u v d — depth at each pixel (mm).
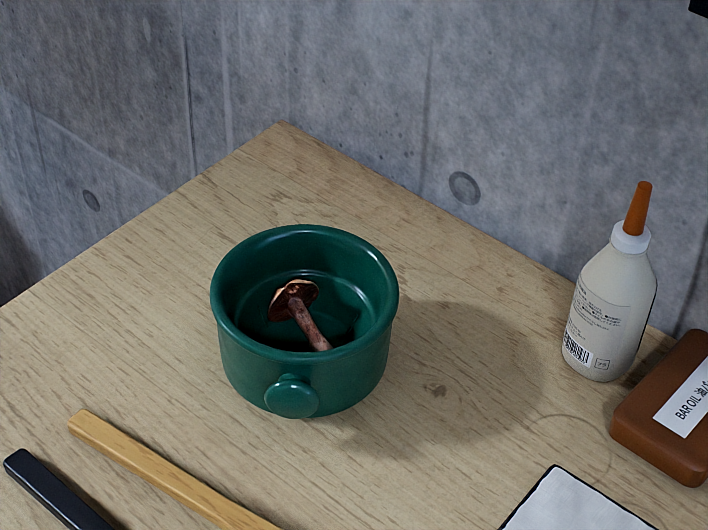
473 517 647
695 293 735
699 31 629
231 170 858
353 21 809
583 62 694
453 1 736
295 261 736
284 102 914
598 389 718
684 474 654
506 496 658
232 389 708
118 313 750
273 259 730
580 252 784
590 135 721
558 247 796
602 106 702
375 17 792
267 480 661
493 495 658
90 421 673
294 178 854
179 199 833
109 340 733
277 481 660
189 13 933
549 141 747
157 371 716
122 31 1014
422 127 821
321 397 678
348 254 724
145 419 689
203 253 793
